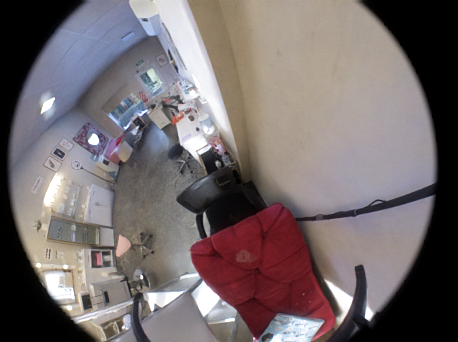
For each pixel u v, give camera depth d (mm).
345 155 172
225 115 648
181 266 1225
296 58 154
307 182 384
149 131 3731
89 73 1062
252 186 1607
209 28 222
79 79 871
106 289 433
